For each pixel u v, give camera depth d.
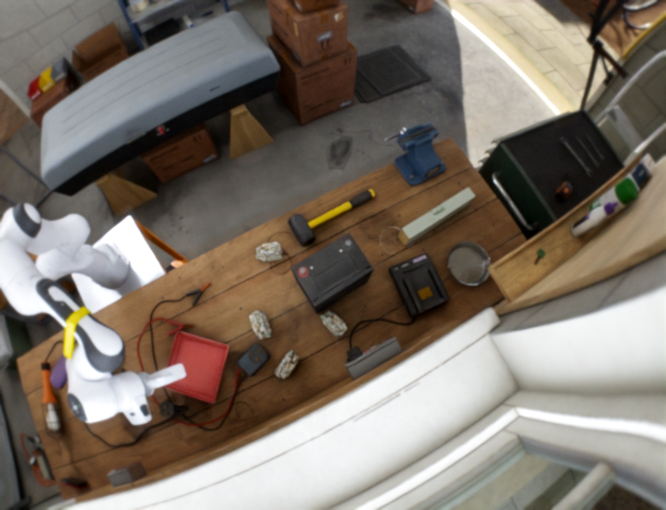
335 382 0.947
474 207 1.128
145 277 1.246
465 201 1.057
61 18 1.897
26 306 0.544
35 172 2.296
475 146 2.283
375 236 1.094
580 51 2.826
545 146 1.200
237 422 0.909
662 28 1.219
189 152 2.058
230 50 1.570
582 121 1.260
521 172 1.142
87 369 0.583
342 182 2.183
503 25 2.843
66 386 0.926
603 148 1.213
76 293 1.918
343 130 2.325
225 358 0.940
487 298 1.022
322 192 2.160
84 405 0.546
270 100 2.430
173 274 1.057
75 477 0.814
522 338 0.535
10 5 1.630
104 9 2.134
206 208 2.133
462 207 1.089
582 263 0.557
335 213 1.091
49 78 2.167
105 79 1.553
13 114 2.626
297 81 1.929
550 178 1.150
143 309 1.019
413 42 2.666
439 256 1.069
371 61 2.534
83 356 0.576
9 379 1.717
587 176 1.158
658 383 0.247
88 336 0.580
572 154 1.192
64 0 1.782
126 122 1.487
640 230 0.399
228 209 2.128
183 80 1.520
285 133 2.321
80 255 1.019
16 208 0.598
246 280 1.057
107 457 0.854
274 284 1.045
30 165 2.328
